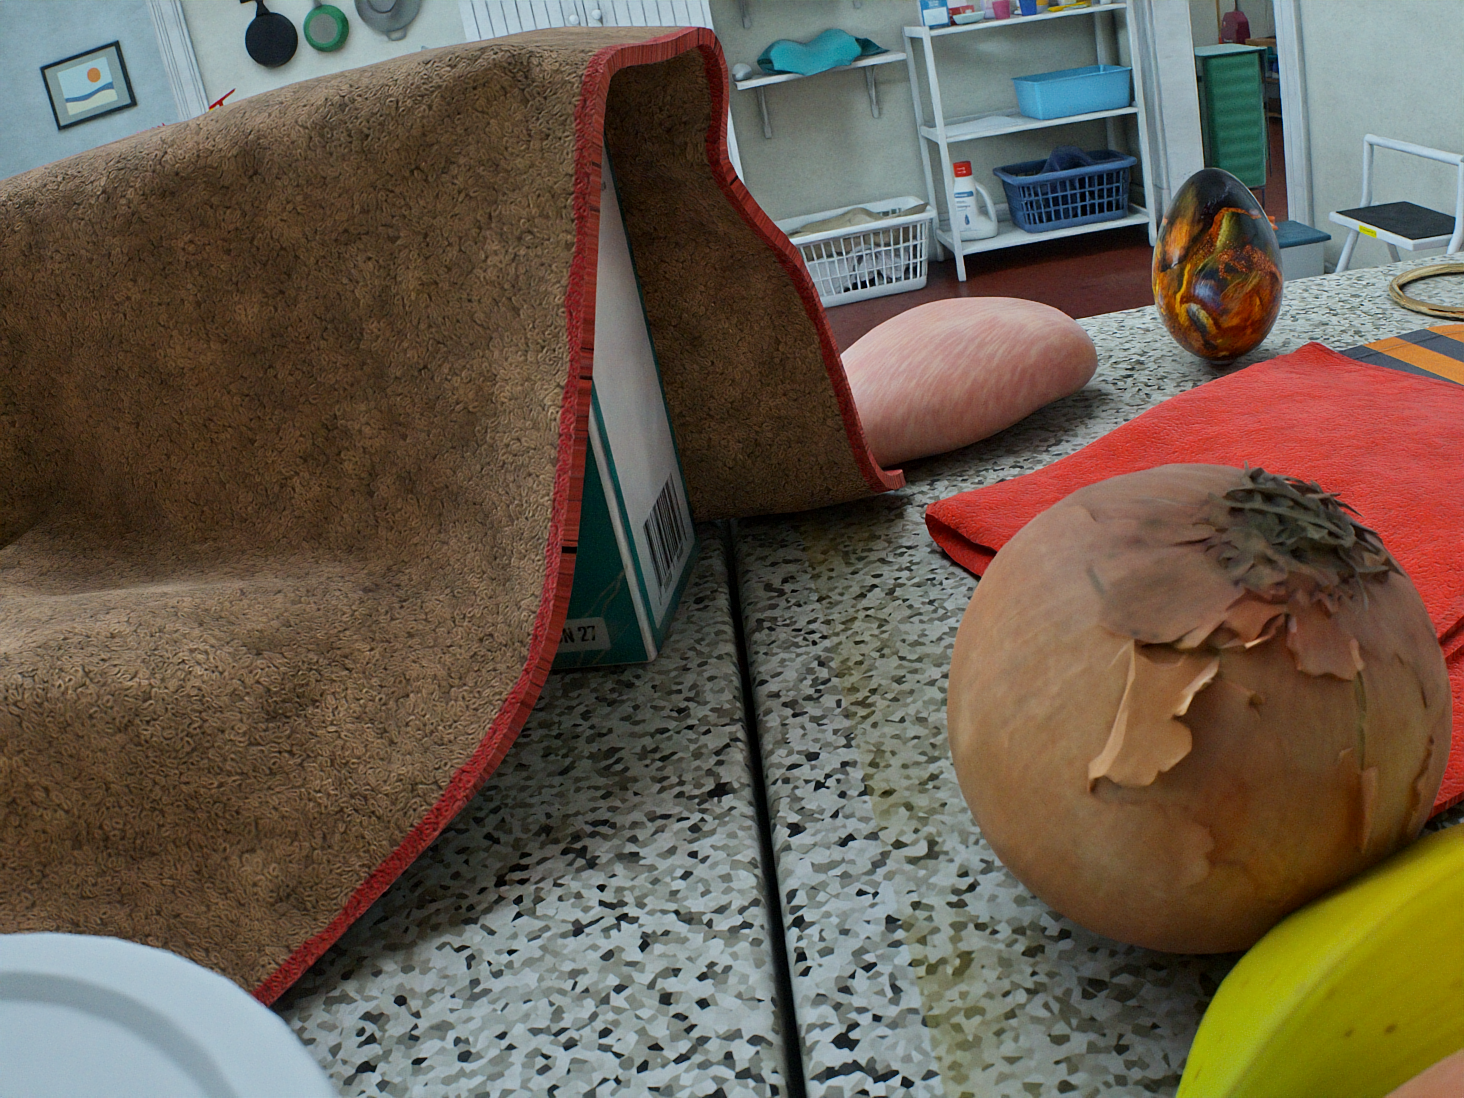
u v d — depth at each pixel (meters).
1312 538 0.146
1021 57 4.159
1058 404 0.392
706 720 0.263
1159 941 0.155
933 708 0.250
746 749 0.254
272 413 0.255
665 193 0.301
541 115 0.224
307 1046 0.192
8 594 0.248
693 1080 0.173
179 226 0.245
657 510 0.302
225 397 0.256
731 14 4.045
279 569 0.256
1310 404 0.322
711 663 0.285
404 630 0.237
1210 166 4.204
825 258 4.013
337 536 0.258
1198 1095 0.120
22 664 0.196
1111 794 0.144
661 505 0.306
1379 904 0.127
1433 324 0.395
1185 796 0.140
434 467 0.246
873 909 0.200
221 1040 0.080
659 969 0.196
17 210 0.255
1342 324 0.412
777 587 0.314
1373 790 0.135
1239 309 0.369
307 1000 0.202
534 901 0.218
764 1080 0.171
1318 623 0.140
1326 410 0.317
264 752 0.211
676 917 0.207
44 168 0.260
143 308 0.252
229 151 0.241
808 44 4.009
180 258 0.247
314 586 0.243
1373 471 0.278
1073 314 3.533
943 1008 0.176
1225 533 0.150
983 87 4.199
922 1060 0.168
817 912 0.202
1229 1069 0.120
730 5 4.032
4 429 0.279
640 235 0.314
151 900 0.195
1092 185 4.049
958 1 3.931
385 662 0.231
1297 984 0.123
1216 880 0.141
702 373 0.326
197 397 0.257
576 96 0.222
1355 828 0.139
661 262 0.316
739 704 0.269
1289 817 0.138
